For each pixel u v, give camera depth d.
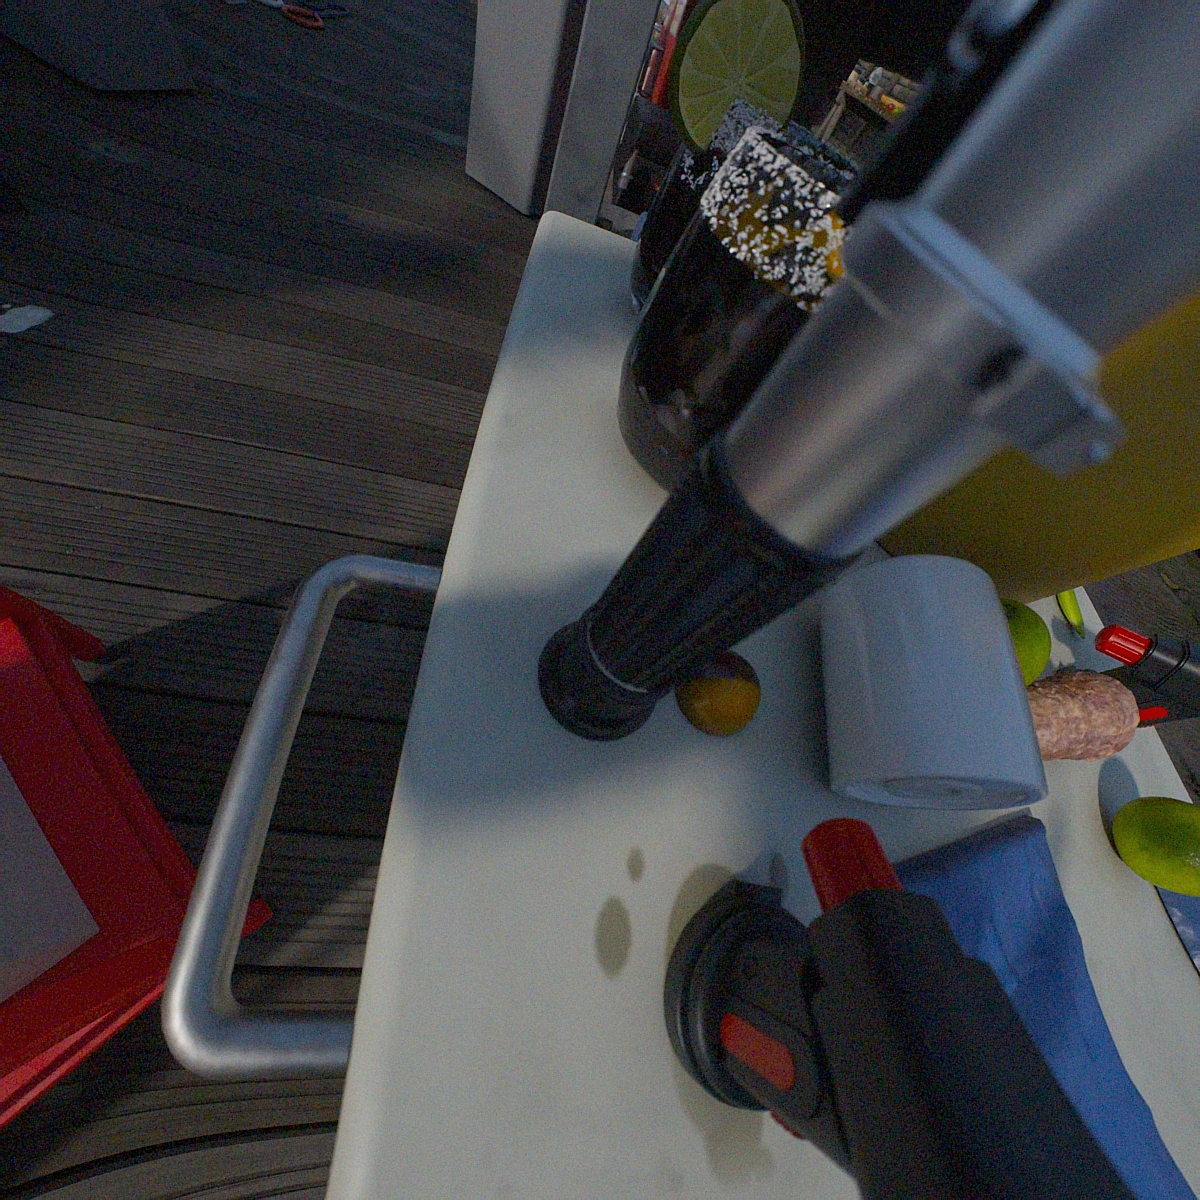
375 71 1.715
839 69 0.661
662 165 0.953
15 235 0.695
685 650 0.073
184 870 0.337
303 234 0.969
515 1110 0.077
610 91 0.278
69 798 0.314
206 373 0.703
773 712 0.143
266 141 1.130
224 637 0.541
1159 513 0.133
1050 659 0.231
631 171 0.858
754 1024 0.075
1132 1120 0.111
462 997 0.083
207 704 0.502
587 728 0.114
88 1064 0.335
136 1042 0.351
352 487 0.705
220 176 0.977
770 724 0.140
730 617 0.062
